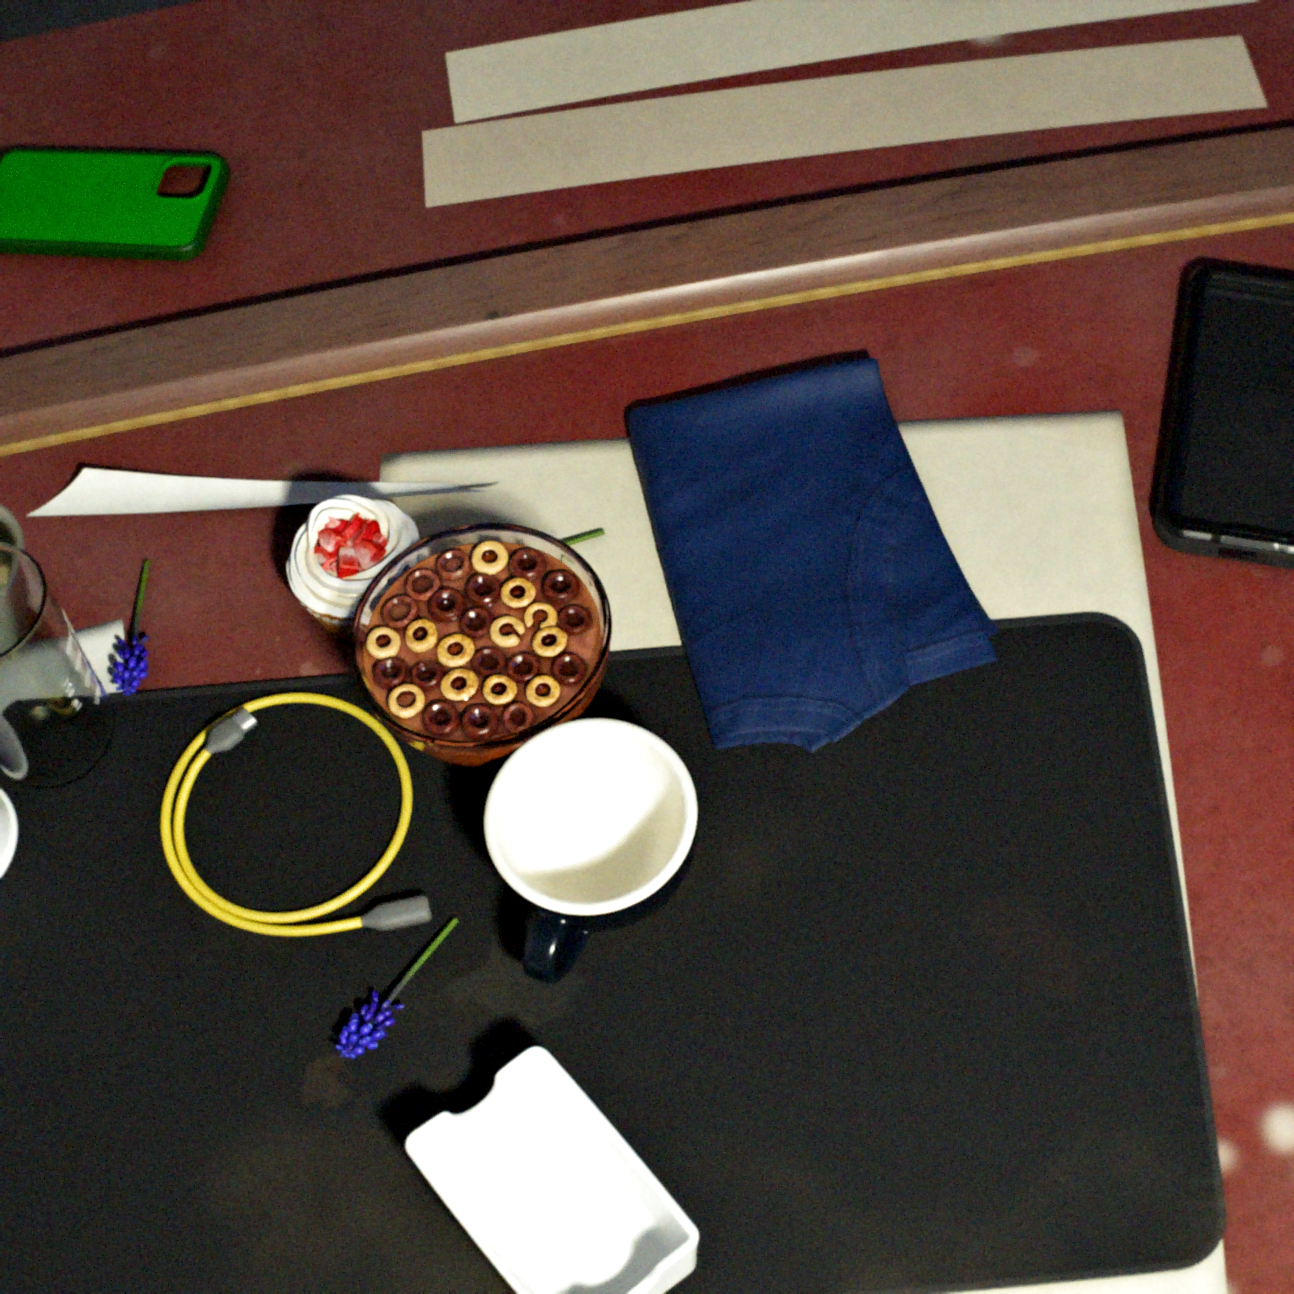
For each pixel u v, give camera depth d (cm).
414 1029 108.5
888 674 114.7
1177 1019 105.0
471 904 111.5
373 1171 105.1
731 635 116.4
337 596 116.6
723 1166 103.7
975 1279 99.9
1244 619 115.7
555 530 122.2
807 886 110.3
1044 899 108.7
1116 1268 99.4
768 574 118.6
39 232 135.4
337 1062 108.0
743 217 129.6
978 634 115.7
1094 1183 101.5
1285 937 106.9
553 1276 101.1
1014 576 118.2
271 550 123.4
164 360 128.5
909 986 107.2
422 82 139.9
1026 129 133.4
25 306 134.0
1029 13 138.2
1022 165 132.1
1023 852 110.0
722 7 140.7
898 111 134.9
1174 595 116.8
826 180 132.8
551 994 108.7
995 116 134.1
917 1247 100.9
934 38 137.8
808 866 110.8
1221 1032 104.9
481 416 126.5
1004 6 138.7
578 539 121.2
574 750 109.3
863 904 109.5
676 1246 100.6
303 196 136.0
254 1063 108.3
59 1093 108.4
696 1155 104.1
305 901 112.3
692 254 128.6
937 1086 104.6
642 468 122.4
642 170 134.3
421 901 110.5
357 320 128.5
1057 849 109.9
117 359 128.9
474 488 124.1
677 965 108.9
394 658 111.1
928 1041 105.8
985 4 138.9
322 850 113.7
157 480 125.9
